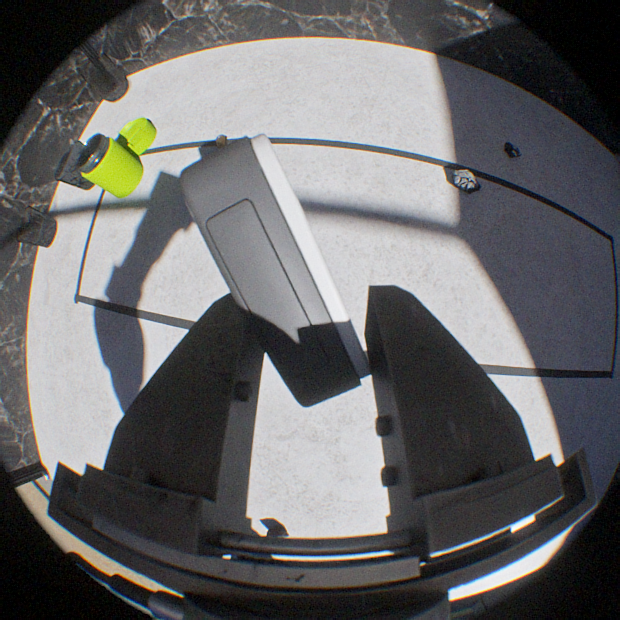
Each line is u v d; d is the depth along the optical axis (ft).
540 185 0.990
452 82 1.077
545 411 0.901
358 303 1.016
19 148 0.699
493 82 1.062
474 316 0.976
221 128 1.138
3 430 0.746
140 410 0.194
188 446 0.172
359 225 1.040
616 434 0.786
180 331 1.060
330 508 0.950
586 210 0.951
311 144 1.088
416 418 0.185
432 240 1.014
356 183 1.056
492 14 0.536
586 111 0.794
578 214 0.956
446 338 0.245
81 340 1.108
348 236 1.040
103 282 1.119
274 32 1.138
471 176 0.943
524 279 0.967
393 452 0.198
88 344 1.101
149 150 1.170
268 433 0.999
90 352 1.097
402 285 1.009
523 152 1.011
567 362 0.909
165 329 1.067
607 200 0.933
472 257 0.995
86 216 1.177
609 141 0.851
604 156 0.948
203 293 1.065
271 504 0.969
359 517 0.936
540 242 0.971
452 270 0.998
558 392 0.901
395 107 1.080
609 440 0.795
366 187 1.052
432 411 0.188
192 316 1.061
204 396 0.208
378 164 1.057
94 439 1.059
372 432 0.970
